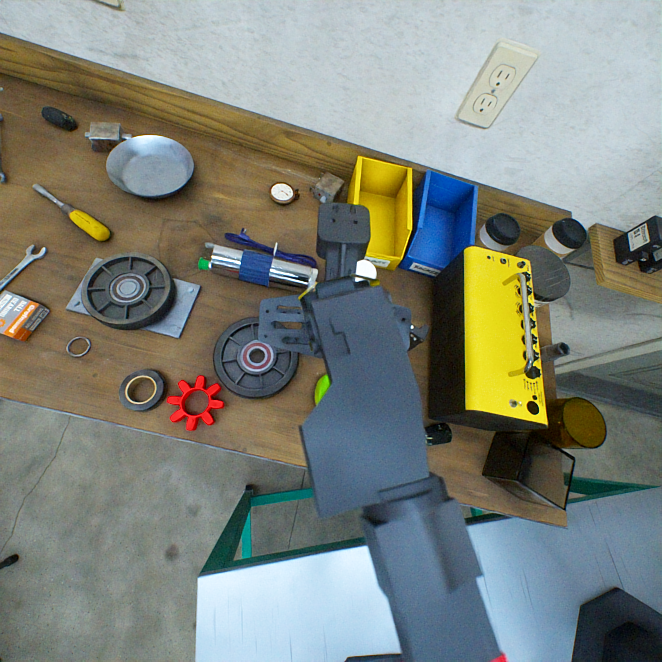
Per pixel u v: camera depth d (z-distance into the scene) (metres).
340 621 0.433
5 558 1.024
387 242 0.609
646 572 0.526
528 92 0.468
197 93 0.580
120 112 0.619
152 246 0.527
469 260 0.471
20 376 0.425
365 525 0.152
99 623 1.006
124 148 0.554
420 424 0.147
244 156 0.632
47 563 1.037
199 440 0.434
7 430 1.149
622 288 0.602
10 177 0.529
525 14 0.394
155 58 0.539
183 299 0.494
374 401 0.151
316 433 0.147
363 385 0.153
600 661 0.460
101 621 1.008
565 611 0.484
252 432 0.449
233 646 0.406
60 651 0.969
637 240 0.583
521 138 0.530
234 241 0.517
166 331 0.472
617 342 1.064
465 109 0.502
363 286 0.228
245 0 0.441
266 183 0.616
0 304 0.433
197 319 0.495
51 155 0.558
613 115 0.472
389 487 0.139
